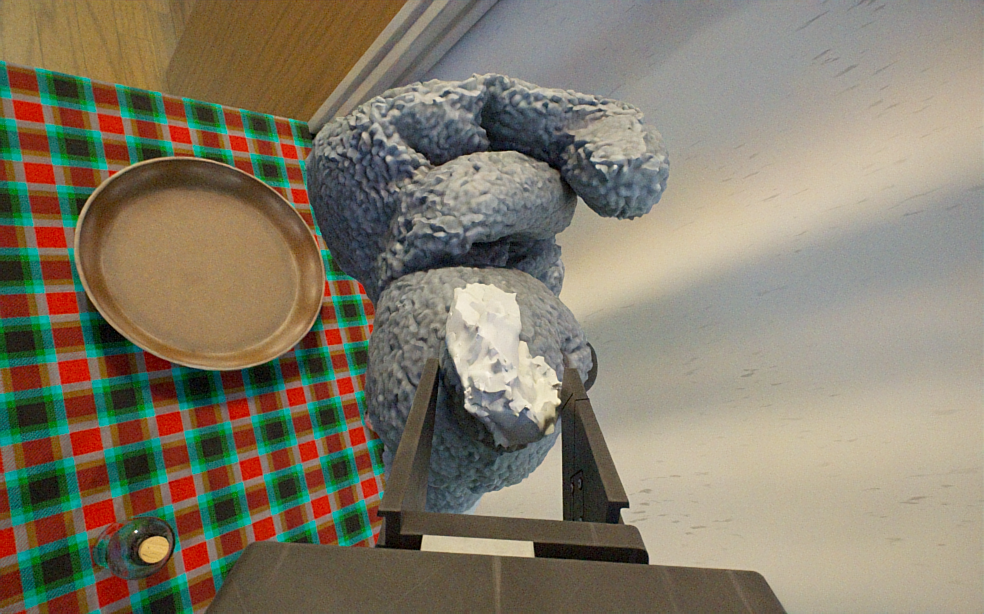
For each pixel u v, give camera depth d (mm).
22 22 1106
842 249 312
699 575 94
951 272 286
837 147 315
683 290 379
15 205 399
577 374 173
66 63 1144
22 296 387
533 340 203
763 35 330
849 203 305
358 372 569
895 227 294
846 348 326
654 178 231
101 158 450
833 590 324
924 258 292
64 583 360
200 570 417
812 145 325
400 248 227
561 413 177
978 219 272
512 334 165
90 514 379
